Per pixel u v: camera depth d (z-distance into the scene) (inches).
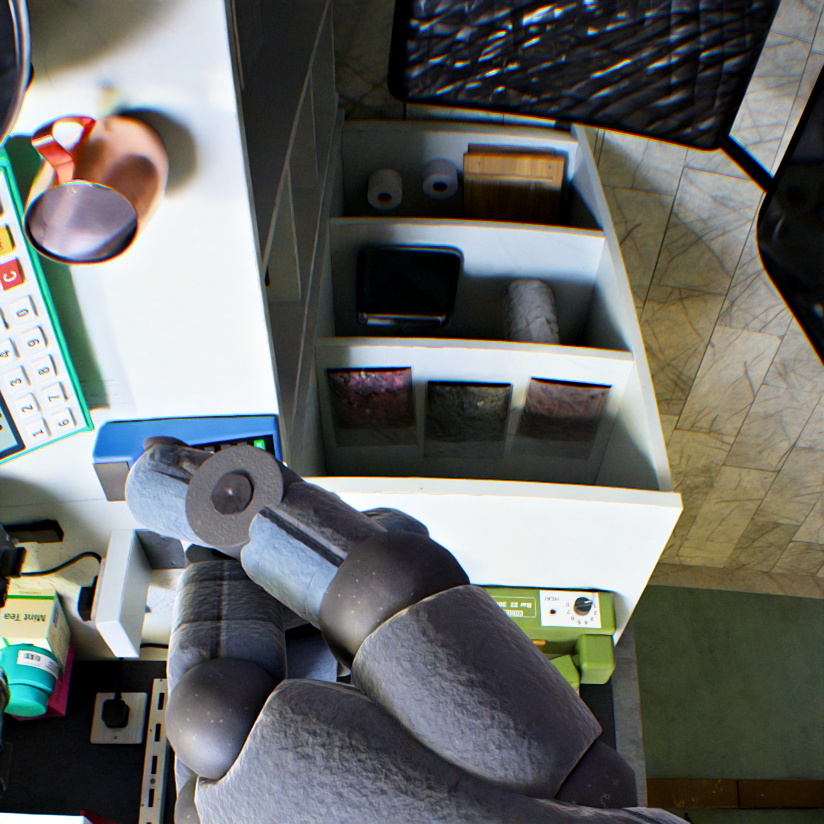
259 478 5.36
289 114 30.88
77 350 28.53
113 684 54.33
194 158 20.69
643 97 28.54
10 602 45.07
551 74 27.96
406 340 42.22
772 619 111.22
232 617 5.59
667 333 73.31
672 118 29.45
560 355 42.18
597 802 4.68
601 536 40.69
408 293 51.25
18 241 21.20
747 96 45.84
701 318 70.78
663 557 111.95
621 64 26.89
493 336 54.97
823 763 105.03
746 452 89.37
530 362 42.86
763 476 93.19
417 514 39.55
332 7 41.60
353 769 4.73
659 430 40.42
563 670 44.61
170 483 5.57
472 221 45.73
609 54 26.44
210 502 5.45
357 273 48.63
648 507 38.15
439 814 4.58
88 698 54.04
